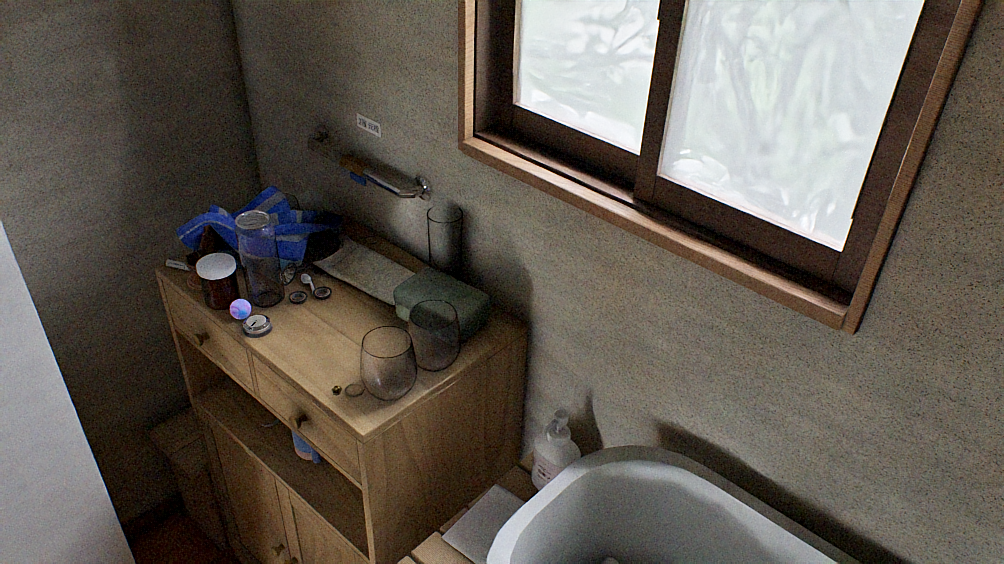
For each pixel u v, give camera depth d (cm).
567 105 127.6
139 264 179.8
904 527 109.2
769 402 116.1
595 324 134.4
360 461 126.8
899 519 109.2
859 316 99.0
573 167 128.2
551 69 126.7
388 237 166.5
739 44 99.9
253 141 188.2
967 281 89.5
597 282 129.8
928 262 91.5
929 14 83.1
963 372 94.2
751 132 103.9
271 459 160.7
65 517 138.6
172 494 217.3
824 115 96.4
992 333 90.0
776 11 95.0
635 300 125.7
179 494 218.3
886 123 90.8
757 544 118.2
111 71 157.0
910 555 110.5
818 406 110.5
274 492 163.4
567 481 120.1
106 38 153.7
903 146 90.6
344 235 163.3
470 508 144.4
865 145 94.6
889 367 100.5
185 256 149.3
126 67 158.8
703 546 125.1
